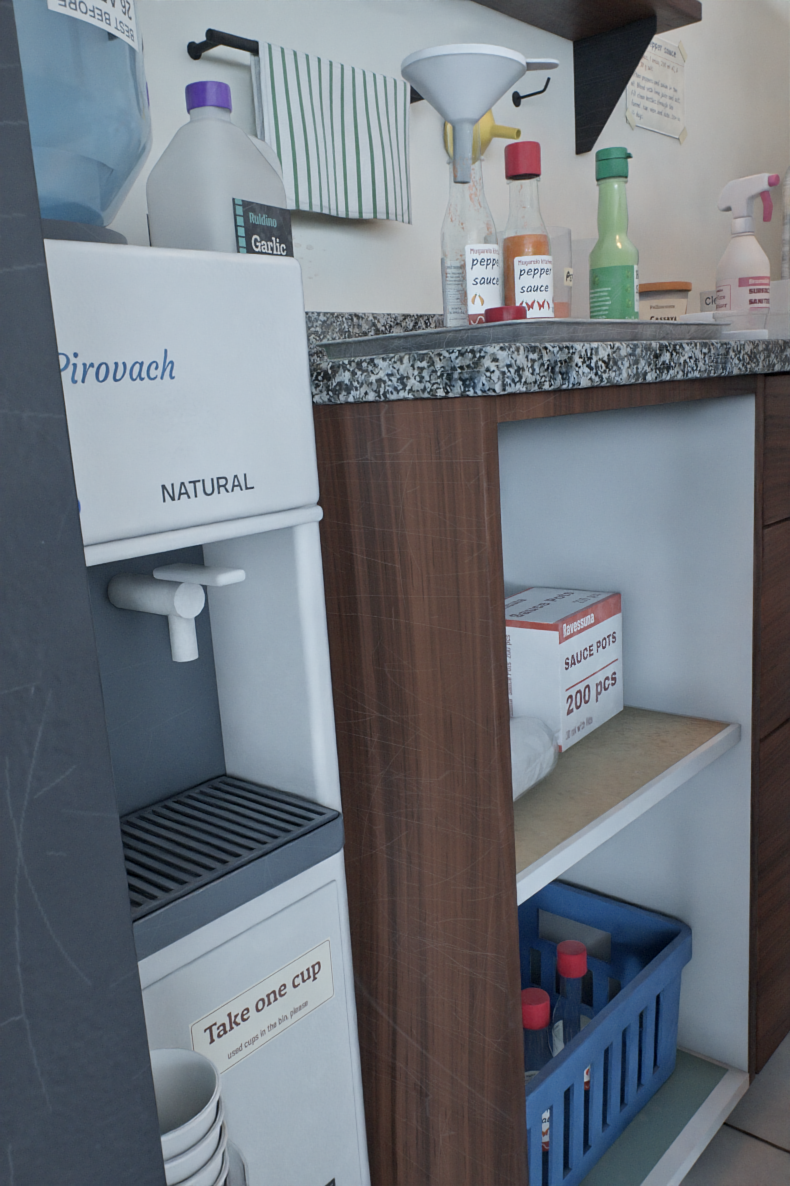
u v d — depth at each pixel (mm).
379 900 778
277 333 653
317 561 703
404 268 1277
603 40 1482
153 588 669
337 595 741
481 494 636
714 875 1078
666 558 1041
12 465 224
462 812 701
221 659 775
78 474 553
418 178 1281
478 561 648
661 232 1777
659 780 894
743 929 1067
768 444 973
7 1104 238
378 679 730
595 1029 923
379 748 744
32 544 230
